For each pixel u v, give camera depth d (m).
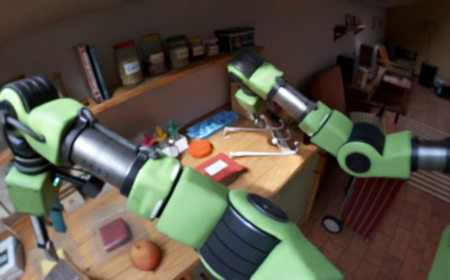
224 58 0.860
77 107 0.208
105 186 0.756
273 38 1.294
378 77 2.214
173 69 0.791
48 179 0.224
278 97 0.434
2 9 0.270
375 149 0.345
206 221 0.203
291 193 1.049
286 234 0.187
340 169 1.940
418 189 1.565
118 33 0.671
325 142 0.412
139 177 0.192
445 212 1.288
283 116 1.121
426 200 1.446
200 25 0.900
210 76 1.060
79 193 0.699
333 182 1.819
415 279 0.956
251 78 0.439
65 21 0.522
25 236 0.570
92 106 0.582
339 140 0.387
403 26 3.705
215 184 0.241
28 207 0.205
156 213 0.202
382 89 3.027
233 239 0.188
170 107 0.963
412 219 1.341
